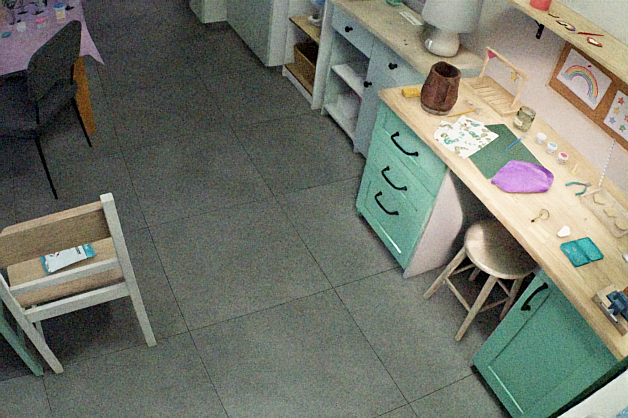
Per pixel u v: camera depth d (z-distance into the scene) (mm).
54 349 1807
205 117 2911
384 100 1911
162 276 2119
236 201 2468
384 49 2225
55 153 2585
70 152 2601
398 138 1958
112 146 2664
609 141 1679
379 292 2181
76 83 2301
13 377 1690
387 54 2217
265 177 2604
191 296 2068
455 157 1680
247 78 3245
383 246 2364
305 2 2929
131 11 3895
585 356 1355
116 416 1660
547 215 1501
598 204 1595
